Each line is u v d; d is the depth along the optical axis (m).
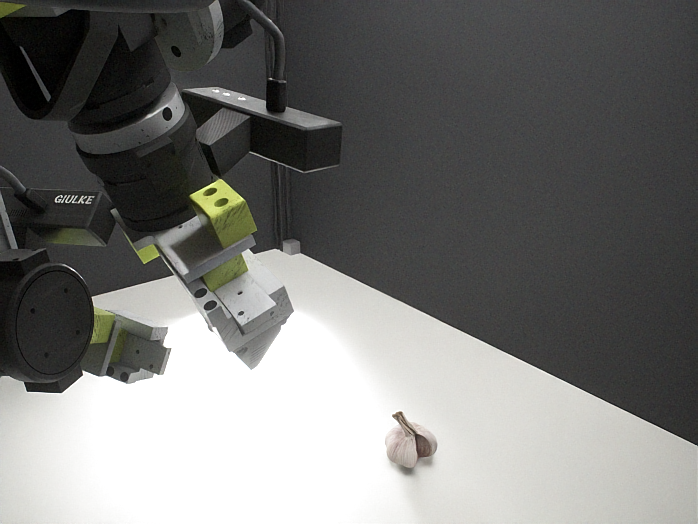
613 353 0.757
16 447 0.695
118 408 0.766
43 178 0.974
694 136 0.624
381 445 0.699
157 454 0.684
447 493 0.627
